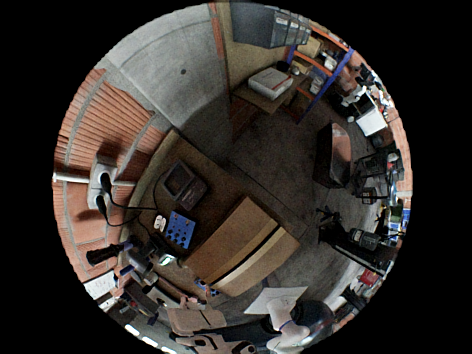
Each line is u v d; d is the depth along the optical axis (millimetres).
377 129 612
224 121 673
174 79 207
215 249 242
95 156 131
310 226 1156
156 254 373
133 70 83
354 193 1035
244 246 235
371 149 1095
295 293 393
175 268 379
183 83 245
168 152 411
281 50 343
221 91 421
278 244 228
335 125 869
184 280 373
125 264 398
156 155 358
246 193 383
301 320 433
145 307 495
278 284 555
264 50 296
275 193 1215
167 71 165
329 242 986
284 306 315
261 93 459
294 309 739
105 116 111
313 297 1001
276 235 226
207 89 349
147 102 209
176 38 75
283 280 1117
